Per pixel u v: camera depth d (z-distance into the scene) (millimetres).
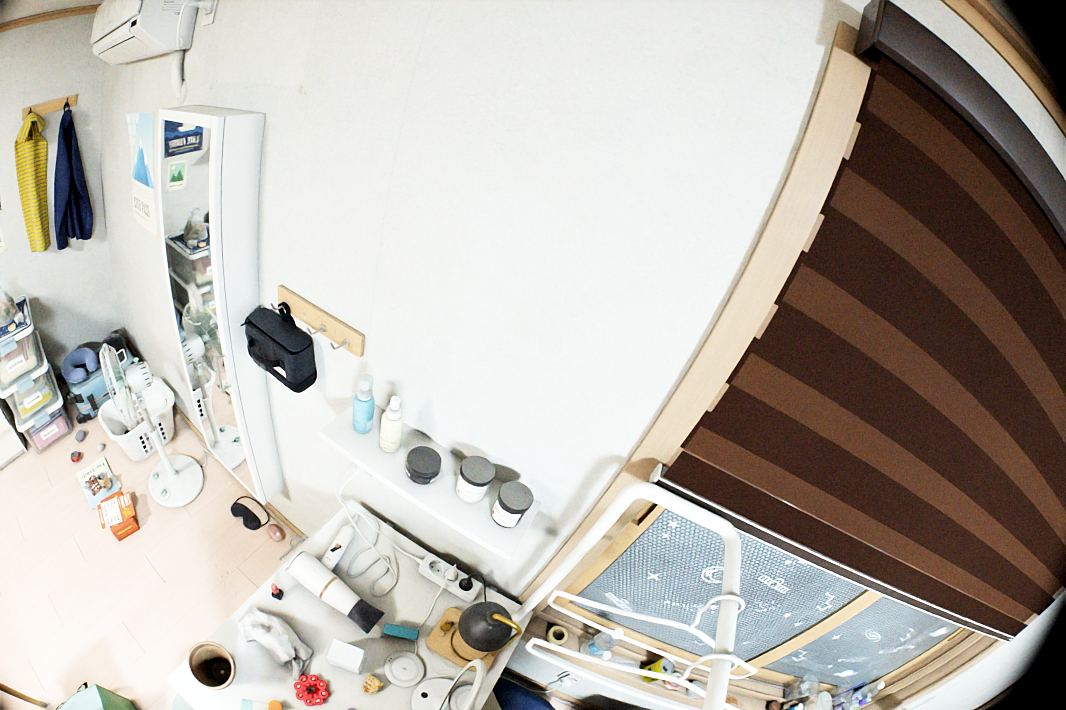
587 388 631
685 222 465
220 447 1293
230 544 1434
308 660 680
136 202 1187
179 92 768
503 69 472
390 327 764
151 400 1710
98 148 1289
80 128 1110
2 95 510
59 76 800
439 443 845
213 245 743
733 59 345
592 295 564
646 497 550
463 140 544
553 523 801
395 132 583
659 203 469
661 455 604
